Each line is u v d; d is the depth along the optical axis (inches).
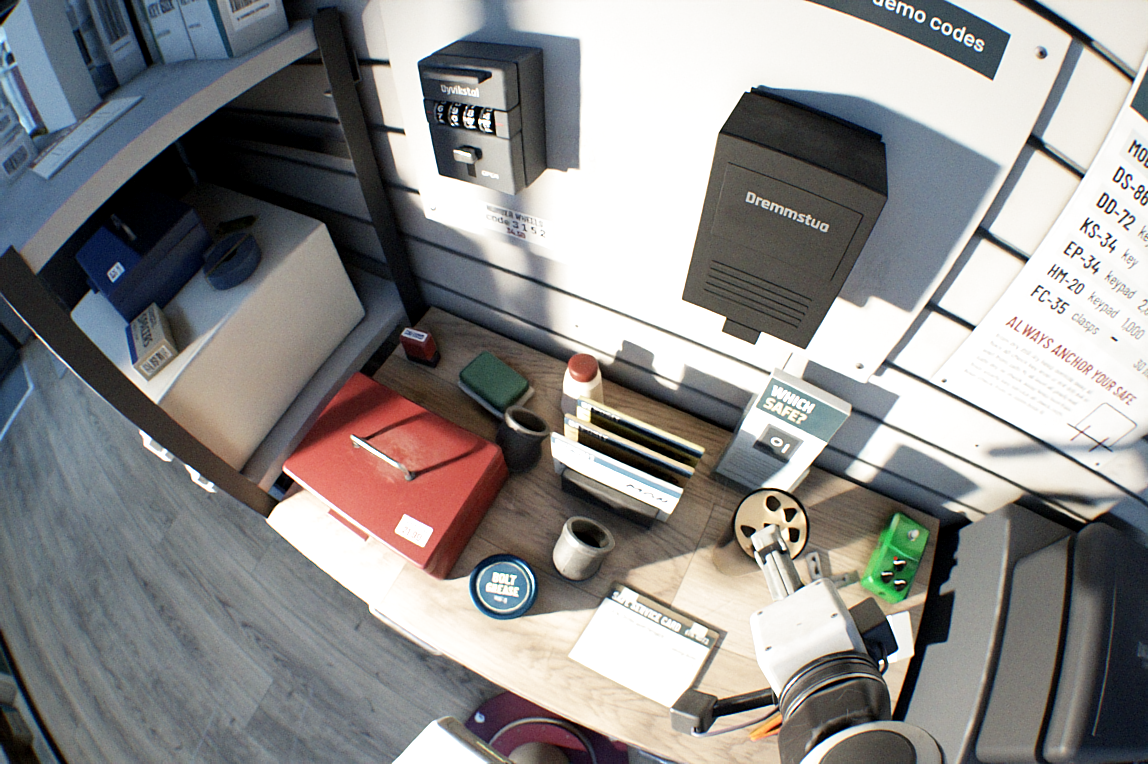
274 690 43.40
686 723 9.42
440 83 14.58
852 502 24.86
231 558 52.92
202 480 20.95
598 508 25.10
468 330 31.69
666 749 17.79
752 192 11.47
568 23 13.34
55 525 49.96
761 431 22.28
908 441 21.36
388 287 31.81
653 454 21.65
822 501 25.00
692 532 24.29
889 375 19.08
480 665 20.26
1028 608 13.70
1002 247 12.15
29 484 53.19
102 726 32.44
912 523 22.43
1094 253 9.47
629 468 21.26
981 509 21.84
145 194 21.64
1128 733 5.52
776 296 13.63
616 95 14.88
